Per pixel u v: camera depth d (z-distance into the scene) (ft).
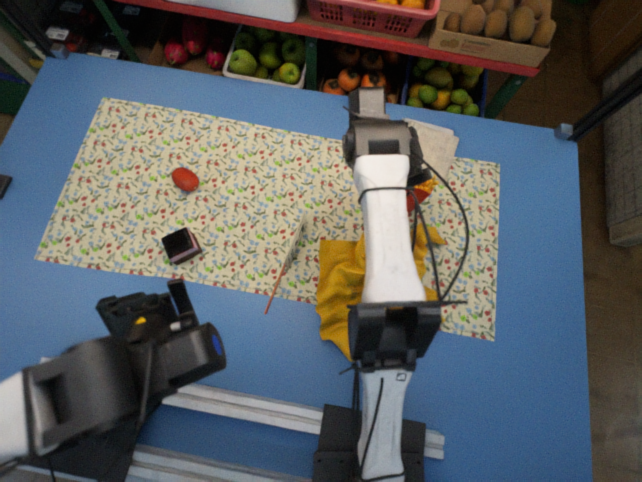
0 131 5.547
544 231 2.692
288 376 2.360
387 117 1.617
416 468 2.049
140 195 2.734
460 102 3.417
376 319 1.196
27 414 0.896
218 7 2.889
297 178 2.795
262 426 2.269
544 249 2.649
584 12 6.444
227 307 2.491
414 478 2.034
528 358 2.414
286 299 2.513
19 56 3.935
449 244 2.648
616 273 4.992
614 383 4.556
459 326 2.470
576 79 5.992
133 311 1.456
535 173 2.838
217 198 2.735
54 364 0.962
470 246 2.645
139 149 2.854
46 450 1.597
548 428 2.287
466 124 2.968
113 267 2.563
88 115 2.946
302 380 2.354
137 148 2.856
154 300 1.469
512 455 2.238
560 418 2.306
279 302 2.506
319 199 2.743
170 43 3.709
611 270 5.004
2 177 2.724
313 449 2.234
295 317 2.476
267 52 3.514
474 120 2.981
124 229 2.650
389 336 1.368
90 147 2.854
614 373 4.593
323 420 2.147
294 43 3.445
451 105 3.478
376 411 1.451
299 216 2.699
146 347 1.170
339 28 2.885
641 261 5.049
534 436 2.272
